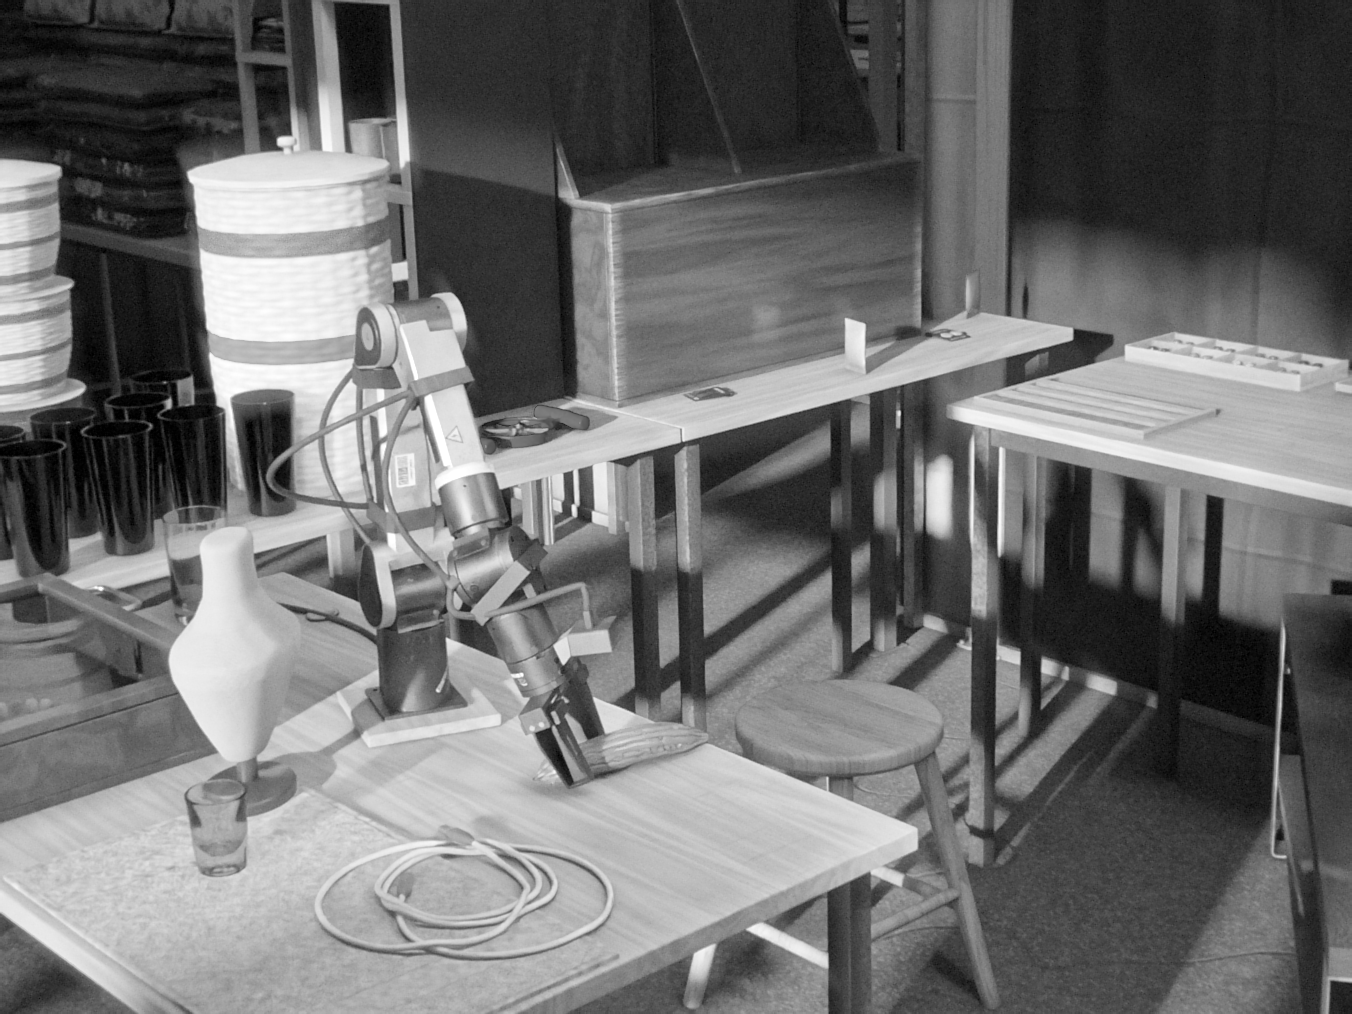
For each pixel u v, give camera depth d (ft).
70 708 6.835
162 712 7.026
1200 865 11.662
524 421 10.770
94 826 6.681
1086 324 13.612
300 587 8.835
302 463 9.672
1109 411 10.652
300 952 5.838
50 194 9.460
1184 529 12.363
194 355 22.577
